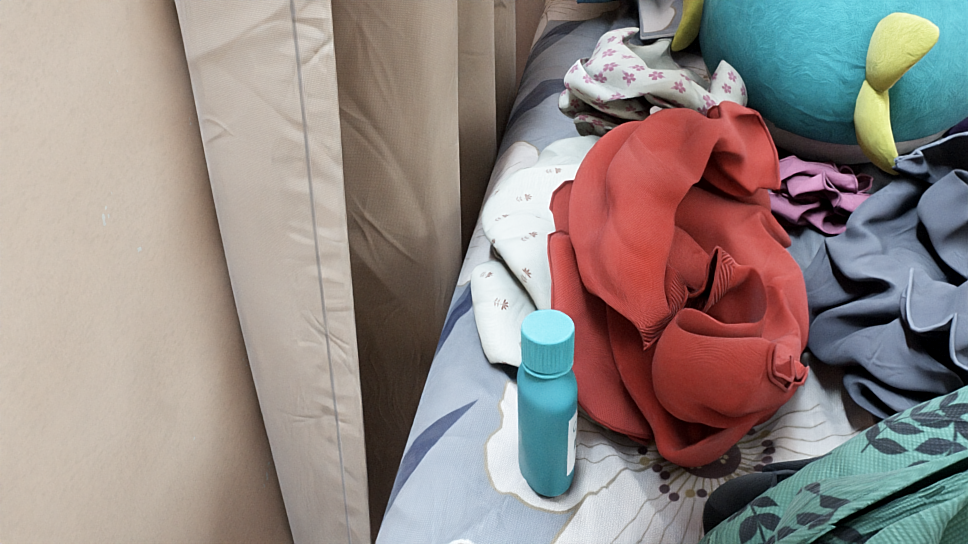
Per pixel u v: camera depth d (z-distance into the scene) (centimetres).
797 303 50.6
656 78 62.6
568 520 46.8
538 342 41.8
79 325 47.1
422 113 61.4
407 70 59.4
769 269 50.4
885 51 57.5
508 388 53.4
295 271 56.6
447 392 54.9
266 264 57.9
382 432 78.5
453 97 62.4
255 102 51.3
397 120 61.3
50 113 43.5
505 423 51.9
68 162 45.1
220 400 64.7
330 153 50.2
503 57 90.7
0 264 40.8
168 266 55.8
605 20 99.0
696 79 68.1
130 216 51.1
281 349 61.6
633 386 48.1
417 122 61.7
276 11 47.4
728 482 41.0
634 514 46.5
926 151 56.9
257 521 73.5
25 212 42.2
